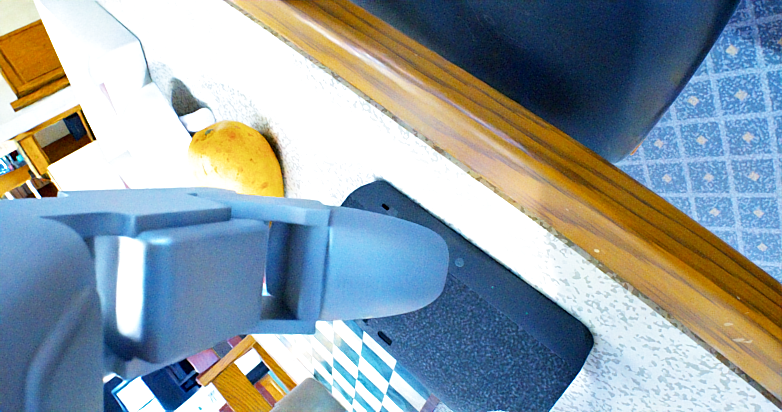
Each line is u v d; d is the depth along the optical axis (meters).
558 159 0.185
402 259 0.096
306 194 0.354
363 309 0.095
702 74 0.757
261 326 0.090
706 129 0.803
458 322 0.224
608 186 0.179
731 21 0.678
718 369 0.171
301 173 0.339
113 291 0.068
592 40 0.396
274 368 1.313
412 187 0.250
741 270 0.161
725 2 0.314
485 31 0.470
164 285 0.064
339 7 0.237
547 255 0.206
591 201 0.176
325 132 0.282
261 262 0.081
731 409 0.176
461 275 0.229
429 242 0.101
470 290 0.226
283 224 0.100
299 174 0.342
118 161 0.698
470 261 0.231
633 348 0.199
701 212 0.895
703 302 0.160
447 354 0.224
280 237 0.100
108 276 0.068
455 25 0.492
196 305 0.069
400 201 0.253
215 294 0.072
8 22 3.313
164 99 0.389
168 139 0.388
